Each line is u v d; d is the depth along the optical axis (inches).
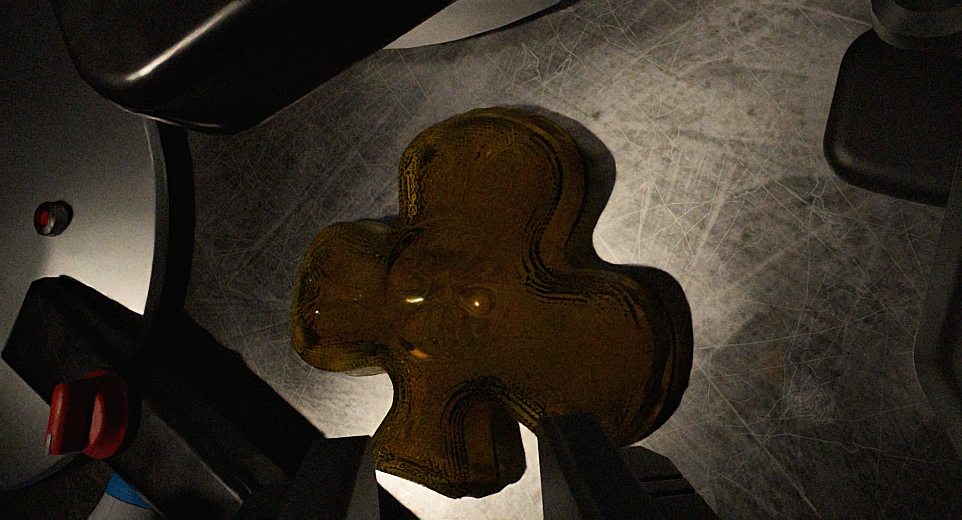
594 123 10.45
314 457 3.53
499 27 11.16
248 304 12.88
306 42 3.36
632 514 2.68
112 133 13.47
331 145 12.33
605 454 3.26
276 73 3.50
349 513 2.96
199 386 13.24
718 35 9.80
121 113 13.50
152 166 13.21
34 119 13.94
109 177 13.36
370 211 11.93
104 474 14.11
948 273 3.03
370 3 3.26
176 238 13.69
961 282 2.85
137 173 13.26
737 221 9.56
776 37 9.49
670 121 10.00
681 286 9.81
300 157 12.59
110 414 11.41
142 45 3.34
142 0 3.35
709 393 9.58
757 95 9.55
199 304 13.35
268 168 12.87
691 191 9.83
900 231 8.78
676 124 9.96
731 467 9.42
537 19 10.91
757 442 9.31
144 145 13.30
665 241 9.93
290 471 12.29
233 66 3.34
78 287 13.35
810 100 9.28
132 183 13.25
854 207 9.00
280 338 12.54
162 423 11.47
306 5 3.14
